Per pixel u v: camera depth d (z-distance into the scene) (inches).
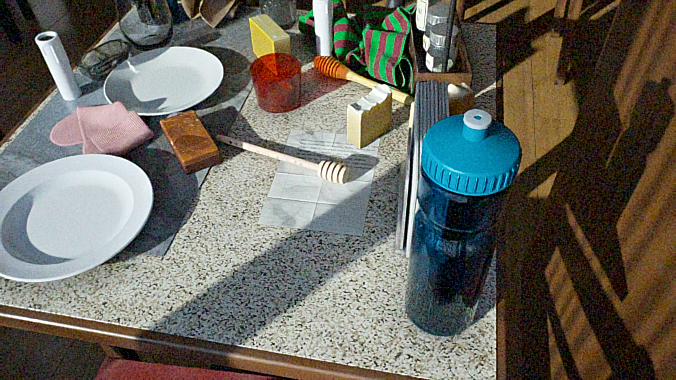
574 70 84.77
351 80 33.24
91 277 23.90
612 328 29.73
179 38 37.63
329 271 23.82
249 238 25.21
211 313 22.50
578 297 36.70
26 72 88.00
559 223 44.75
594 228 35.34
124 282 23.67
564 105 78.75
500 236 25.01
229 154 29.28
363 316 22.23
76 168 27.67
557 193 46.93
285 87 32.10
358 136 28.65
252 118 31.38
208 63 34.42
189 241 25.17
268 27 33.46
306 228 25.53
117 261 24.47
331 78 33.96
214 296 23.07
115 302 22.97
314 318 22.22
